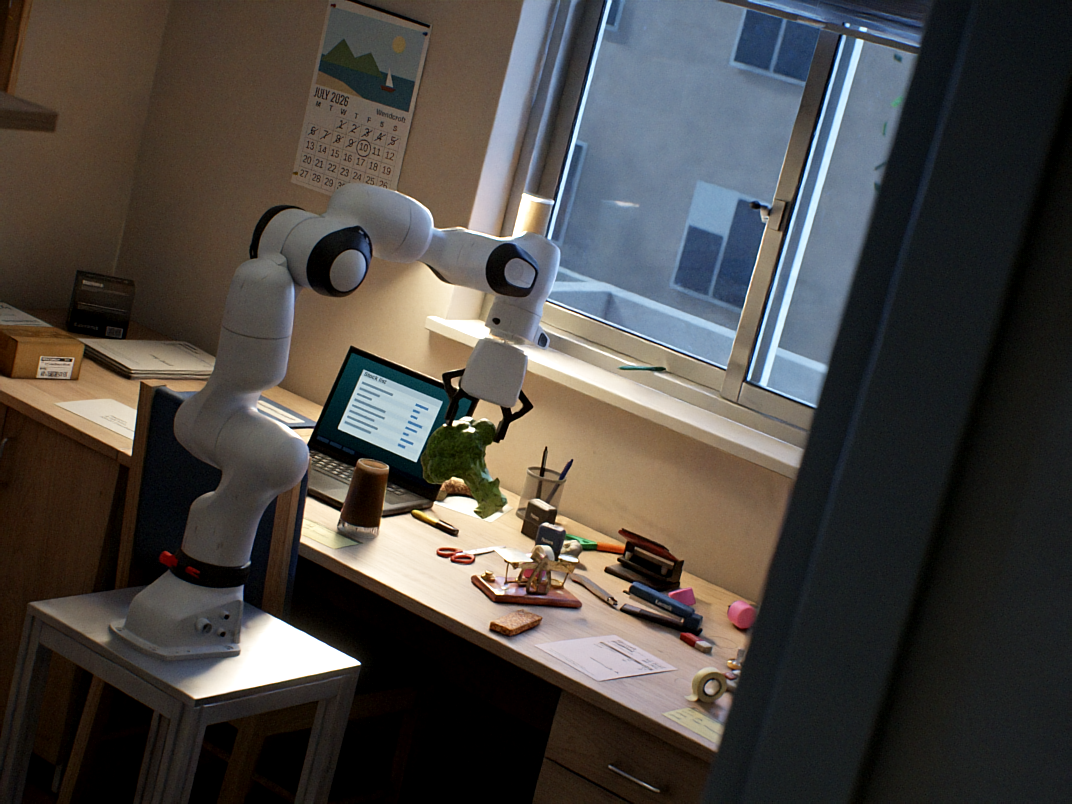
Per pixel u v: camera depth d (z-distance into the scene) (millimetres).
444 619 3712
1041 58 1072
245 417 3471
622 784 3538
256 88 4967
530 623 3737
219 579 3503
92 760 4193
